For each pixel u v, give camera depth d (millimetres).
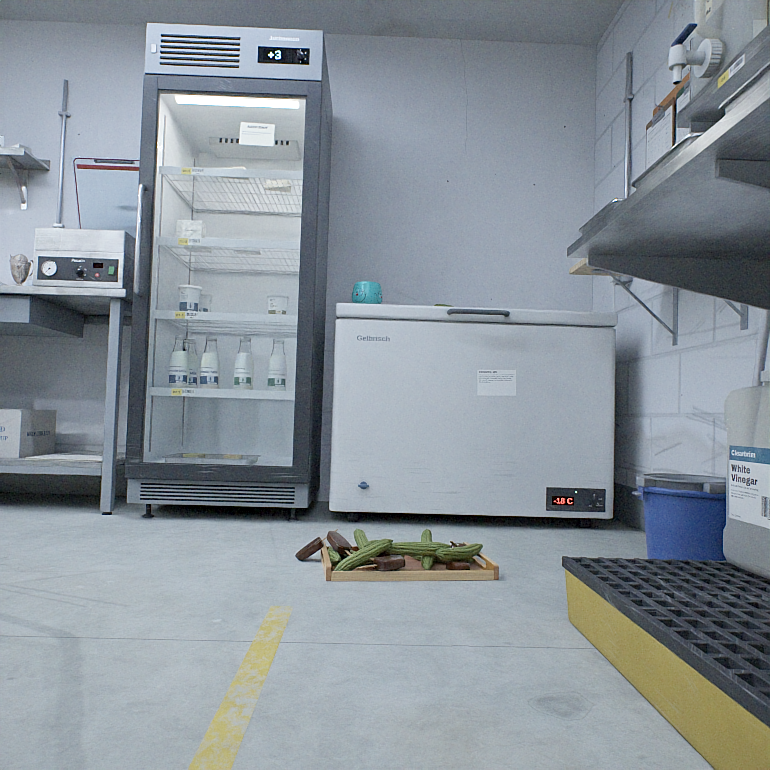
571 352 2500
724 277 1388
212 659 1088
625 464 2696
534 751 818
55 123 3144
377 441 2467
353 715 901
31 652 1094
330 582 1609
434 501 2462
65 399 3088
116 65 3163
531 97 3207
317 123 2474
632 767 788
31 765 752
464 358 2489
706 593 1124
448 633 1256
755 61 1164
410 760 788
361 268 3149
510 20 3046
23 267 2611
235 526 2349
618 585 1172
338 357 2480
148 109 2460
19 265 2603
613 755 815
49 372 3092
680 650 859
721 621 970
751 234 1204
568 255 1406
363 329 2484
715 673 773
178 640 1173
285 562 1809
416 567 1776
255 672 1038
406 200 3169
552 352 2498
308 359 2434
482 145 3190
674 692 880
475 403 2482
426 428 2474
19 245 3114
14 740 806
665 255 1373
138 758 774
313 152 2468
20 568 1653
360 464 2462
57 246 2585
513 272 3167
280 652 1129
